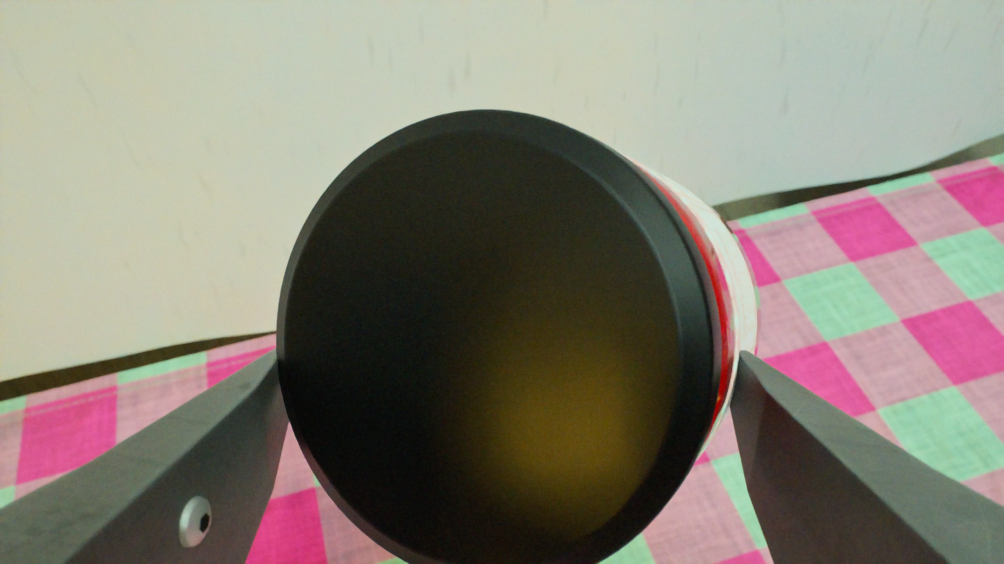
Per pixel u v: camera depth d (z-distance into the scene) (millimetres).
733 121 313
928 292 310
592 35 257
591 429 99
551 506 102
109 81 219
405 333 109
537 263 102
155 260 270
